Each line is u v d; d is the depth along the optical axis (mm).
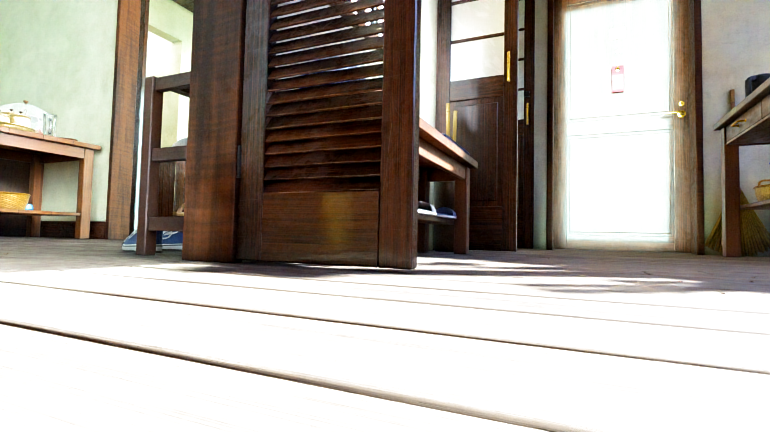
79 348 265
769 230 2688
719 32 2851
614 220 3191
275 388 204
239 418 170
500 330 344
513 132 2342
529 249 3218
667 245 3043
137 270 792
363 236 903
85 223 3302
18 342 275
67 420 165
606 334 338
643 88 3160
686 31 3065
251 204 1032
